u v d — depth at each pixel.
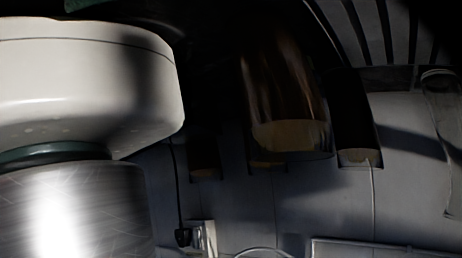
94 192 0.140
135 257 0.174
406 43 0.054
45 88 0.091
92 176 0.138
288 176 0.388
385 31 0.064
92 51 0.100
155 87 0.133
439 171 0.156
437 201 0.173
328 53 0.145
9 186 0.107
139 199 0.183
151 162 0.689
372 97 0.207
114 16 0.109
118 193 0.157
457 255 0.151
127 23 0.122
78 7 0.071
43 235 0.122
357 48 0.098
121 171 0.159
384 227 0.267
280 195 0.413
